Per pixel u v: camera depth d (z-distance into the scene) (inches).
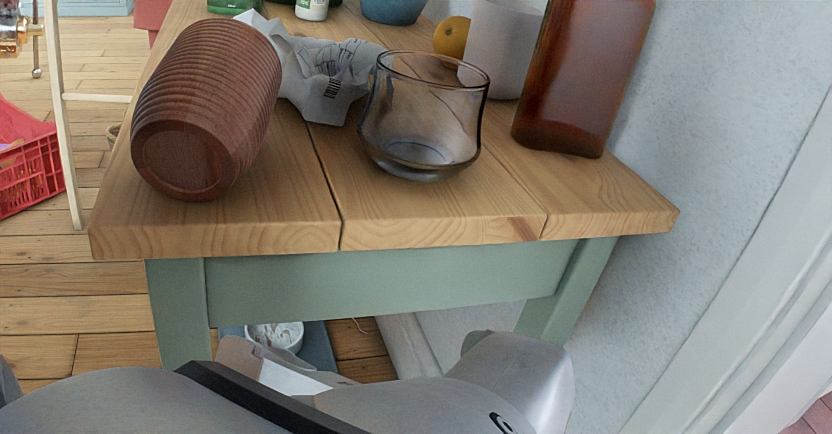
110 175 11.79
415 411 3.03
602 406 20.90
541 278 18.02
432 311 38.34
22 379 34.65
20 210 51.10
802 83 12.33
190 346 14.32
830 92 11.10
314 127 16.07
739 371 14.53
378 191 13.39
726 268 15.23
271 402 2.16
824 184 11.48
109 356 38.88
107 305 43.50
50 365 36.49
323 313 15.69
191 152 10.44
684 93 16.68
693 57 16.14
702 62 15.80
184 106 9.79
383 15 30.30
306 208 12.13
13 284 42.58
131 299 44.83
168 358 14.33
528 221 13.83
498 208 13.75
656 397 17.35
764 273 13.34
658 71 17.76
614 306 20.44
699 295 16.29
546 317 19.35
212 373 2.33
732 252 15.01
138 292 45.79
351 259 14.78
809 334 13.76
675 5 16.64
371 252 14.85
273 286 14.48
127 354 39.54
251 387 2.28
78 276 45.64
